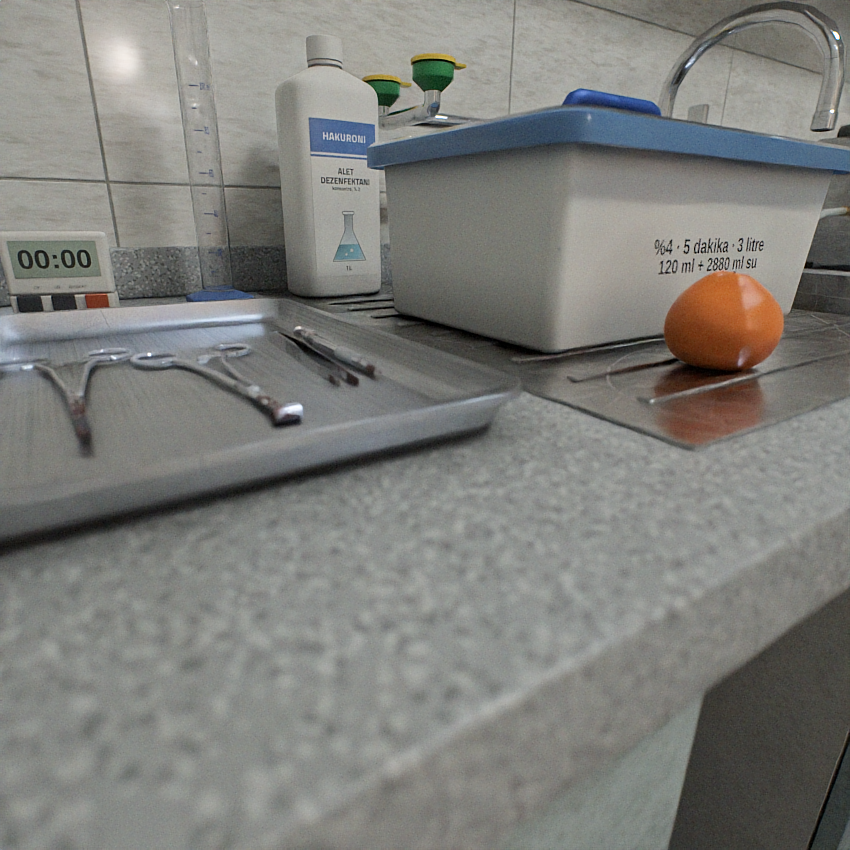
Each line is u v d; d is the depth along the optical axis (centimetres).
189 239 59.6
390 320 45.5
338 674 10.6
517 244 33.4
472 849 10.8
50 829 7.9
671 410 24.7
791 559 15.6
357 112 53.5
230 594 12.8
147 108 54.3
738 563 14.1
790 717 52.6
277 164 62.2
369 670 10.7
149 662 10.8
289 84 51.1
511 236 33.7
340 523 15.8
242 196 61.2
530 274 33.0
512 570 13.8
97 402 24.7
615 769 19.8
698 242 37.4
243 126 59.3
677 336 31.0
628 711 12.8
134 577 13.3
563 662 10.9
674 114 94.2
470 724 9.6
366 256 58.4
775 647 52.6
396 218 43.9
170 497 16.0
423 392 26.5
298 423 22.5
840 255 97.2
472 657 11.0
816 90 114.7
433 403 19.6
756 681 54.8
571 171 29.5
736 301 29.1
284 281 64.9
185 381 28.0
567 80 80.3
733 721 57.8
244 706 9.9
